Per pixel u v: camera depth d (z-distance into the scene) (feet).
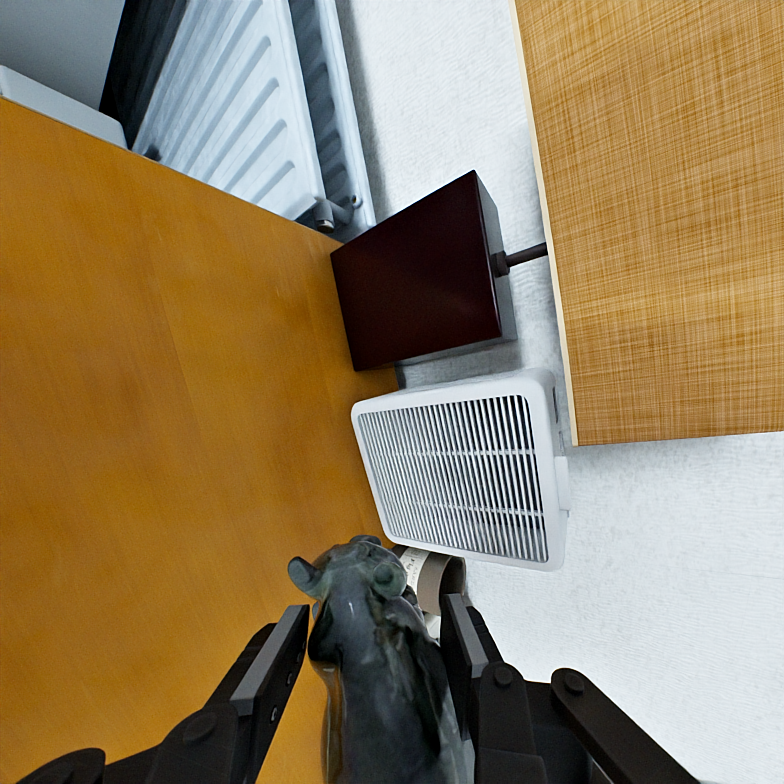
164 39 1.126
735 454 0.930
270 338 0.837
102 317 0.509
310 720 0.800
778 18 0.361
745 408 0.497
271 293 0.848
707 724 1.178
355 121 1.079
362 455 1.130
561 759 0.172
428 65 1.105
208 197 0.695
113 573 0.488
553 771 0.171
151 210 0.586
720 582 1.035
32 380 0.425
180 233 0.636
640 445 1.075
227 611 0.653
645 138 0.471
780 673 0.993
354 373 1.157
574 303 0.593
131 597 0.506
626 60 0.454
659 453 1.048
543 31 0.495
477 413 0.838
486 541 1.043
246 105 0.946
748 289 0.458
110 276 0.522
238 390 0.740
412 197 1.286
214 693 0.176
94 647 0.451
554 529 0.812
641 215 0.503
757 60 0.383
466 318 0.863
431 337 0.938
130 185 0.553
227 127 1.026
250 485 0.744
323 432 0.989
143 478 0.546
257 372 0.792
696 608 1.099
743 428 0.505
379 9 1.140
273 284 0.856
